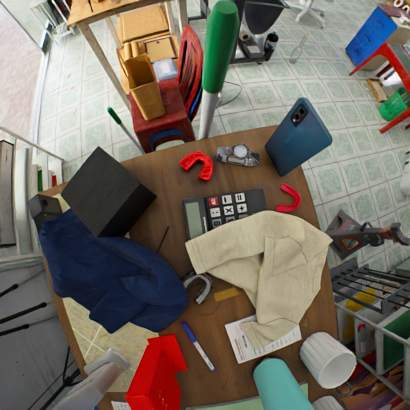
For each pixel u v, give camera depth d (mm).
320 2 1632
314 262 326
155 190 350
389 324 586
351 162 1292
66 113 1372
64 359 972
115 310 300
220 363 305
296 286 320
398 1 1437
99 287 293
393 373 546
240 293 325
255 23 1150
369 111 1366
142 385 167
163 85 892
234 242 309
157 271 274
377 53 1038
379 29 984
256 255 312
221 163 356
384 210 1237
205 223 316
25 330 788
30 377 666
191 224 316
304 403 173
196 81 627
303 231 316
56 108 1385
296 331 307
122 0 512
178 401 218
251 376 299
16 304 802
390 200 1248
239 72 1402
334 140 1317
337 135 1324
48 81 1441
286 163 307
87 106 1375
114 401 287
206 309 321
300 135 236
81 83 1416
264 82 1388
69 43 1521
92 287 286
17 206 887
